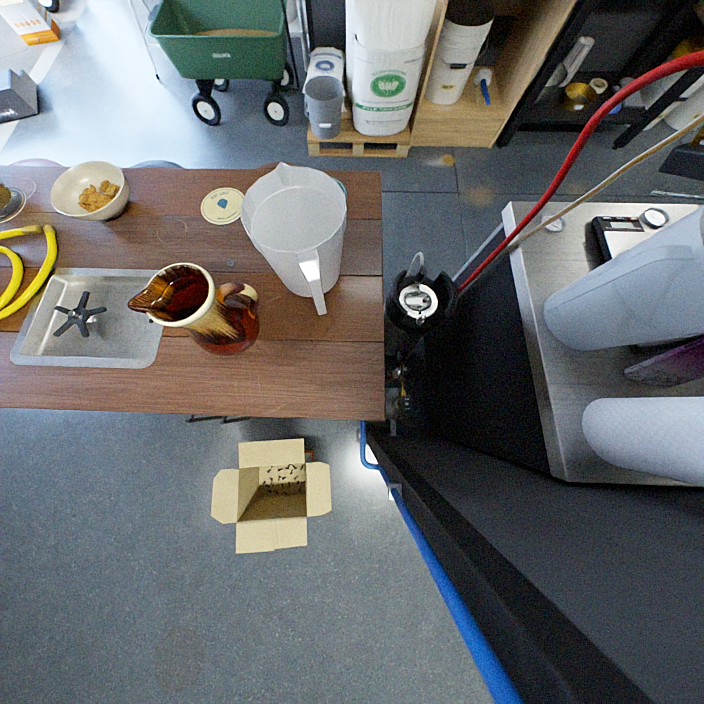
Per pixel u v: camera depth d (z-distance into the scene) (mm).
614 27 1571
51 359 429
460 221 1623
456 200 1673
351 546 1115
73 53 2187
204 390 413
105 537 1135
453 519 297
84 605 1064
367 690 977
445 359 1002
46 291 469
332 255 345
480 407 733
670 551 247
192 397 409
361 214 514
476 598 205
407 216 1639
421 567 1090
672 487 460
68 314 449
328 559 1102
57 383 418
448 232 1599
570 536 270
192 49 1495
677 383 450
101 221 515
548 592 186
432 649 1010
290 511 989
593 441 435
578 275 545
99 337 469
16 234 496
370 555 1104
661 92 1646
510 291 613
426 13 1199
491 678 149
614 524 302
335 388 411
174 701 974
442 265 1529
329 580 1080
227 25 1674
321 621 1040
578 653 139
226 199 526
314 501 944
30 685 992
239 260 485
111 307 487
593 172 1731
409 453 692
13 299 465
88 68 2124
